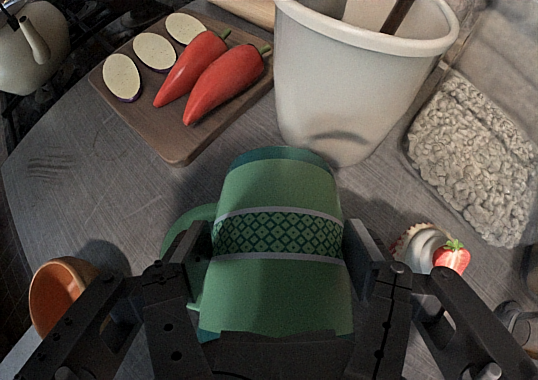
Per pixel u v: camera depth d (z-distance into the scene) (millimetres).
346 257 115
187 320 54
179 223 158
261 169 133
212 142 248
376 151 244
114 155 245
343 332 99
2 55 197
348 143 188
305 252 108
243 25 320
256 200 123
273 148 140
